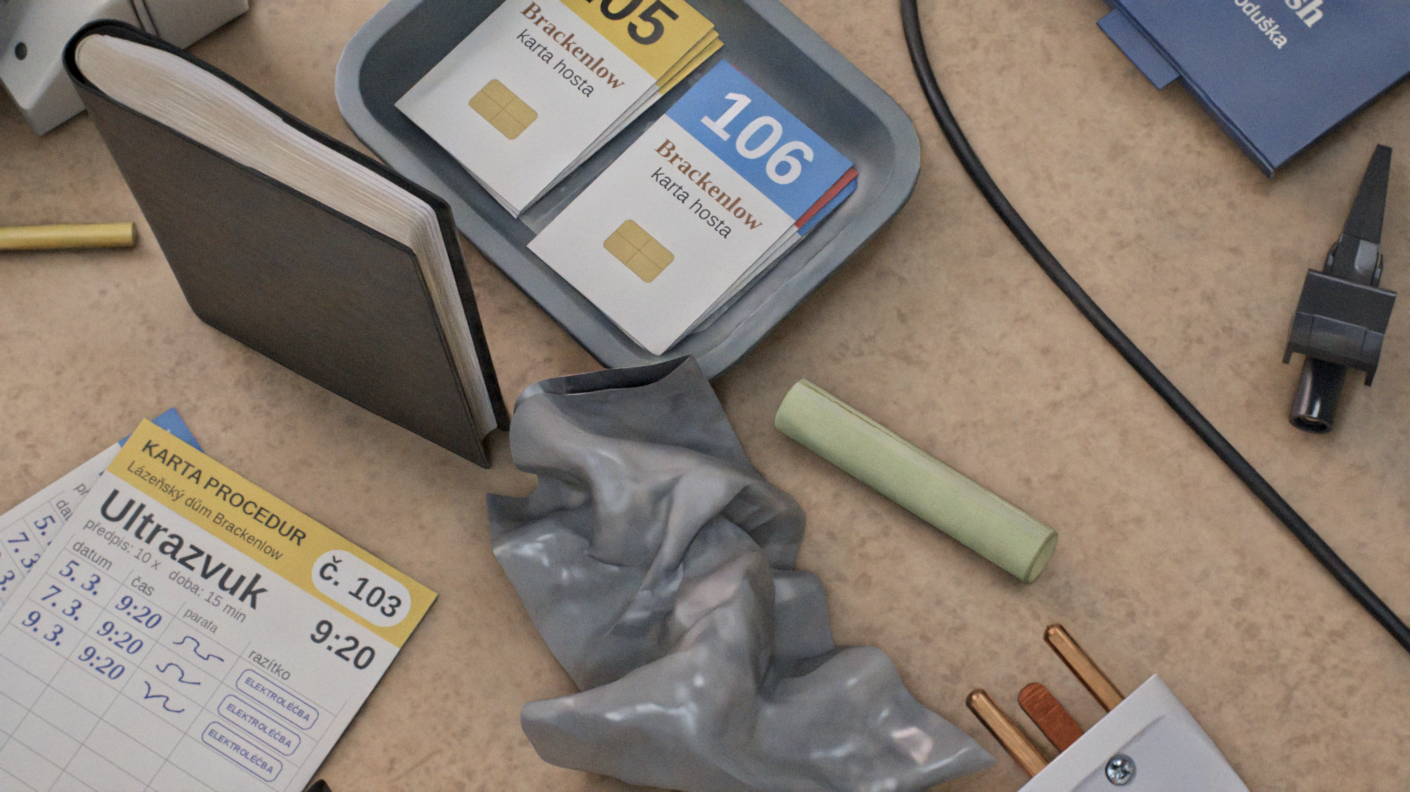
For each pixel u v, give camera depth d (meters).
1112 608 0.848
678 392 0.840
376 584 0.858
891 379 0.878
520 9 0.923
